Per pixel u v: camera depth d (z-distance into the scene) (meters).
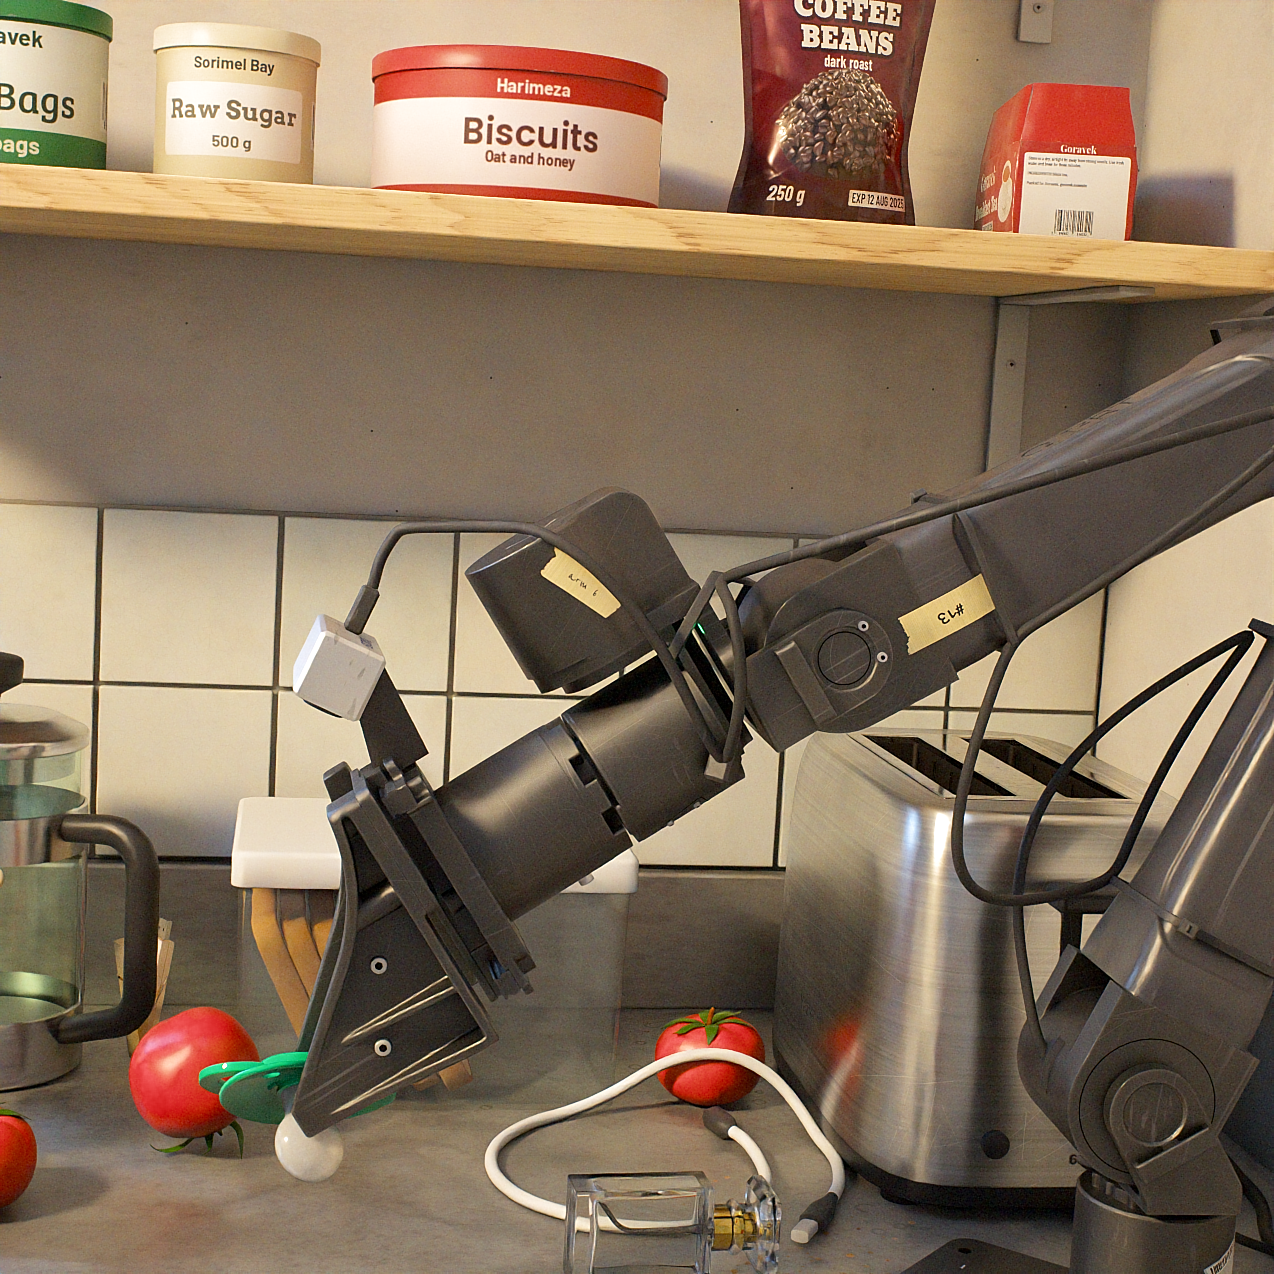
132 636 1.201
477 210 0.992
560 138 1.025
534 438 1.232
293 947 1.055
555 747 0.767
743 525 1.258
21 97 1.011
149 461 1.199
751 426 1.252
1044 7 1.242
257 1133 1.032
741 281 1.240
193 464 1.203
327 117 1.191
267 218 0.978
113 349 1.189
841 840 1.051
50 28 1.013
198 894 1.219
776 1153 1.044
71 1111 1.048
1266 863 0.799
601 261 1.123
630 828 0.769
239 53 1.029
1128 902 0.828
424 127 1.033
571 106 1.025
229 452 1.206
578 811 0.759
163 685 1.210
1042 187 1.079
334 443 1.214
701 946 1.271
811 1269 0.907
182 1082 0.973
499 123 1.020
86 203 0.964
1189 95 1.201
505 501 1.234
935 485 1.274
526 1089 1.118
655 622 0.759
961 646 0.765
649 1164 1.020
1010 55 1.248
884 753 1.100
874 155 1.114
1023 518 0.770
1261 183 1.107
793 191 1.115
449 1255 0.901
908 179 1.150
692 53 1.219
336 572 1.214
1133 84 1.262
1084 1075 0.791
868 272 1.091
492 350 1.222
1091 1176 0.847
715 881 1.267
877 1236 0.947
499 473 1.232
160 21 1.170
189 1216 0.927
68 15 1.017
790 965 1.136
